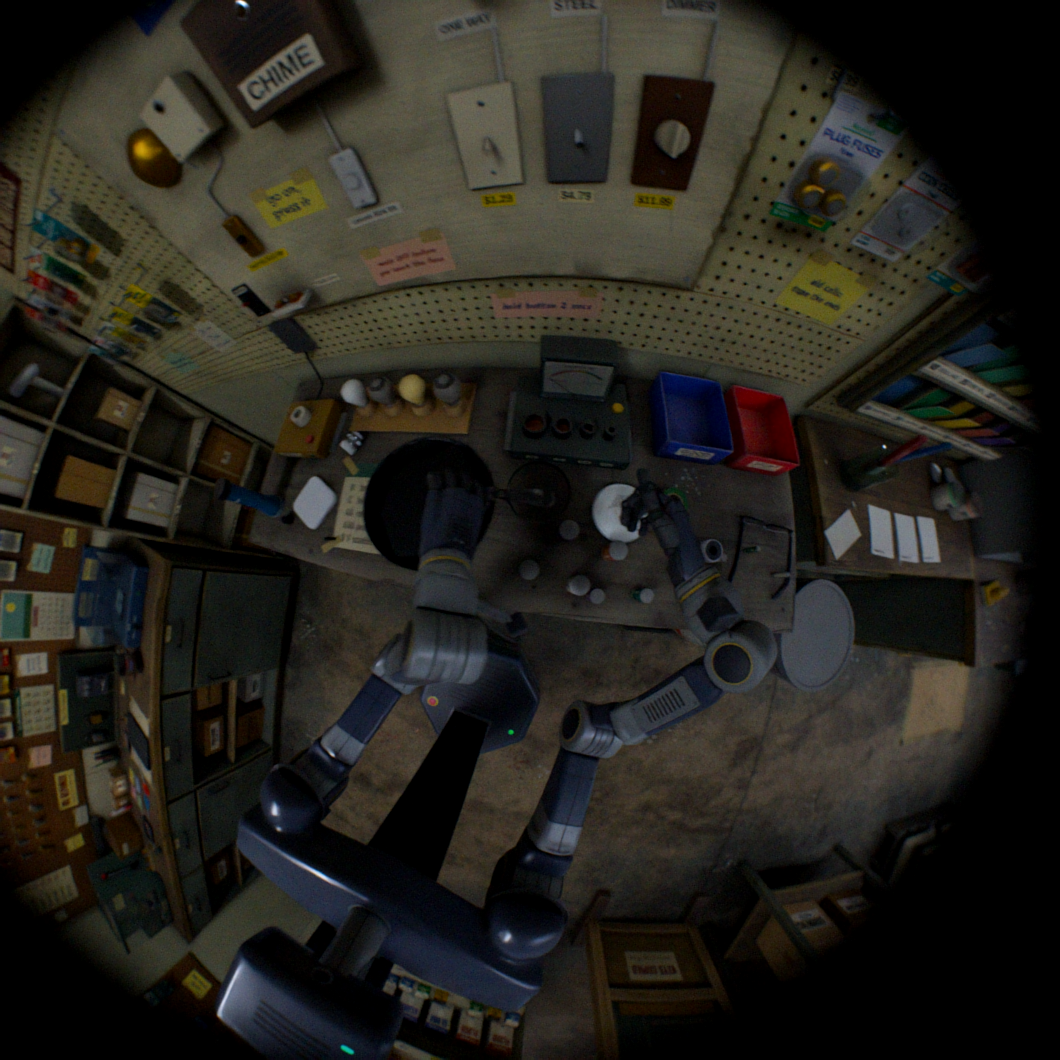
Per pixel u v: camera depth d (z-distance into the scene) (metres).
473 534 0.342
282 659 1.548
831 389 0.315
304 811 0.271
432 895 0.201
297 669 1.531
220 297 0.446
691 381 0.459
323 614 1.579
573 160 0.180
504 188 0.235
